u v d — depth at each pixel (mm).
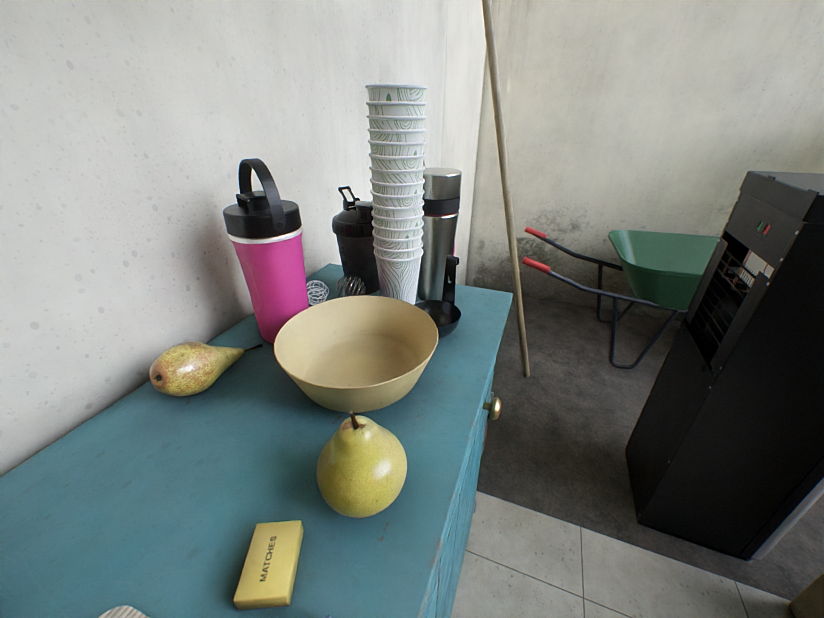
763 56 1602
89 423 397
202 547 287
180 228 489
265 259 453
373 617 248
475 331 562
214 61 493
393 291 567
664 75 1742
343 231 599
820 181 757
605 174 2014
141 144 426
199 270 528
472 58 1720
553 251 2310
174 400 428
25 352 361
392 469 287
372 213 525
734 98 1694
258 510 312
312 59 675
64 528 300
